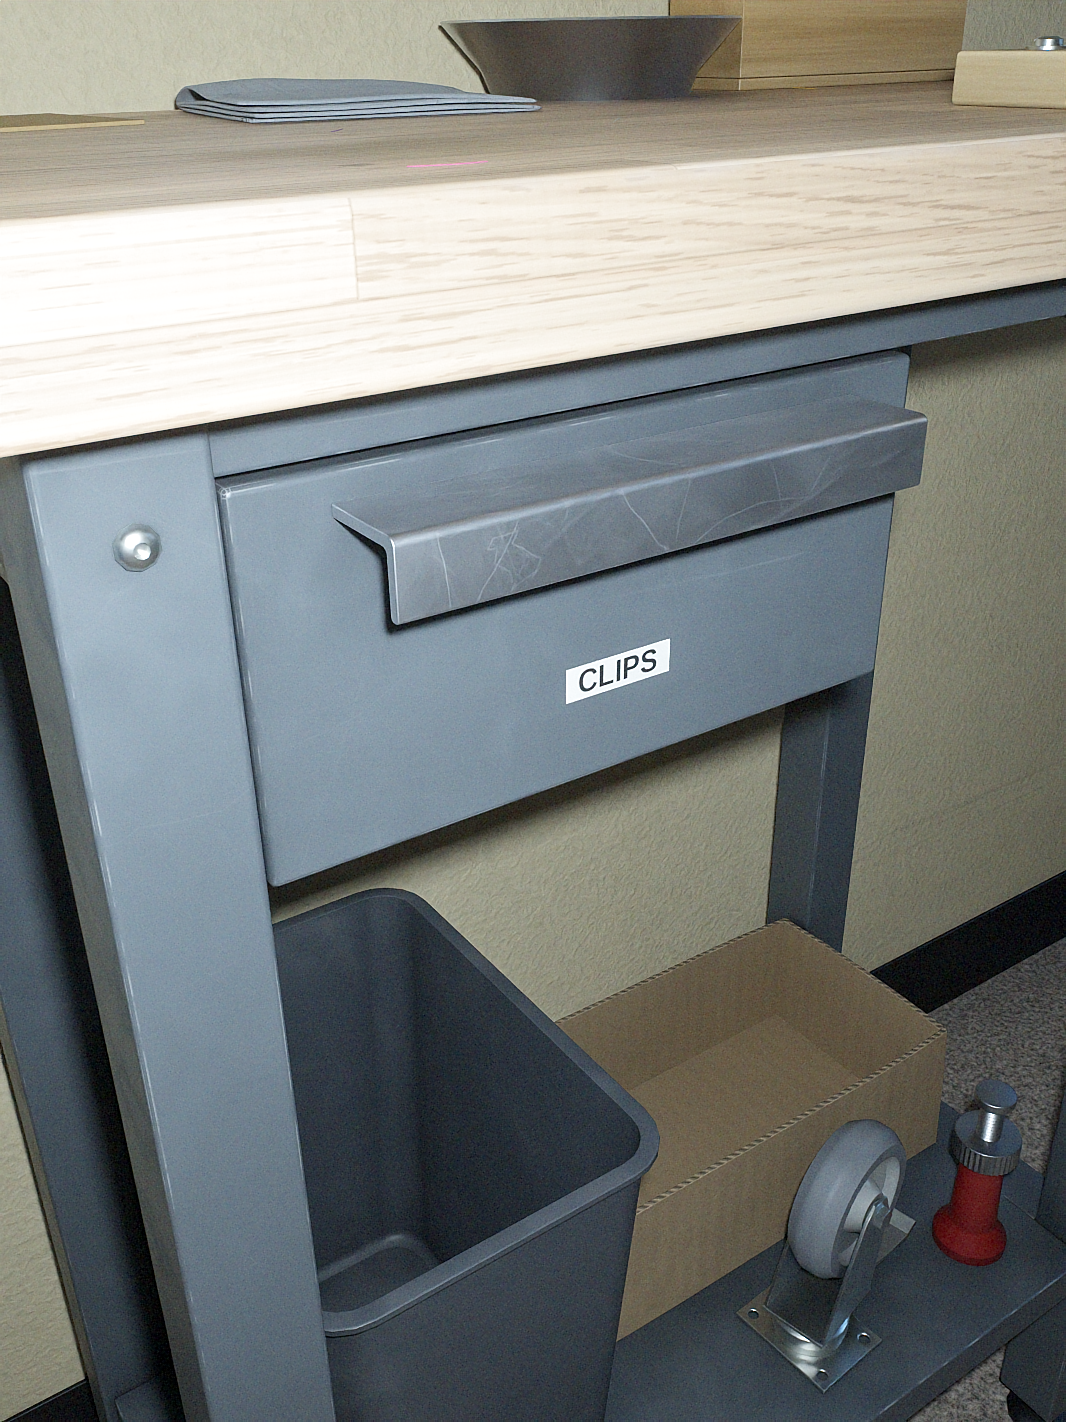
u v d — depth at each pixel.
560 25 0.594
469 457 0.373
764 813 1.115
